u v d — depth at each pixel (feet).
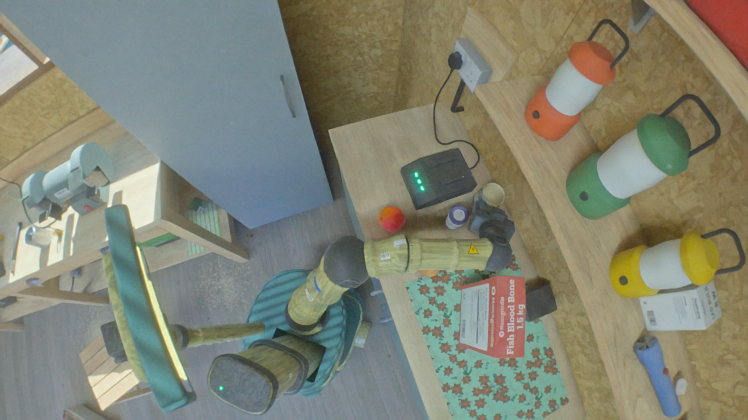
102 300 4.801
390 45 4.062
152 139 2.403
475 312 2.078
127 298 0.760
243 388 1.488
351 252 1.657
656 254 0.952
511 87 1.630
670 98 0.938
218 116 2.551
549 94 1.310
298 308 2.276
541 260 2.478
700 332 0.974
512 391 2.201
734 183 0.731
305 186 4.615
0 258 2.347
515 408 2.142
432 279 2.570
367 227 2.735
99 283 4.491
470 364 2.298
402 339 2.387
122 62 1.567
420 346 2.366
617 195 1.107
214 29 1.720
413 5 3.163
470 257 1.732
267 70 2.292
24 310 4.098
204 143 2.808
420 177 2.726
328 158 6.266
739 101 0.384
